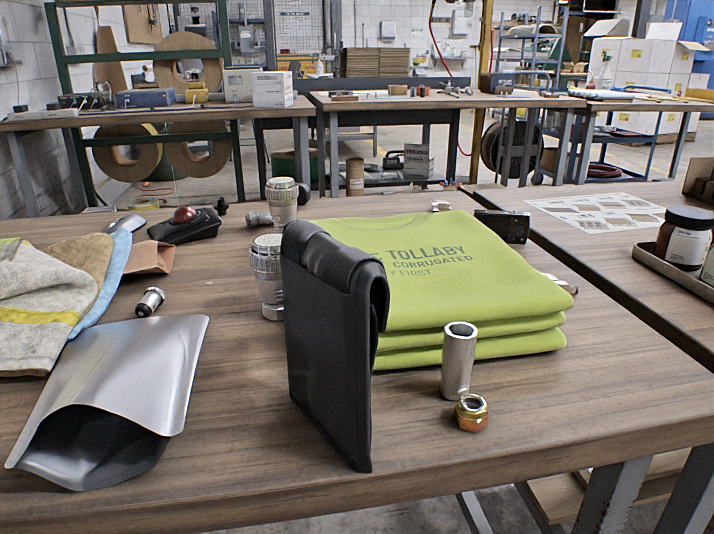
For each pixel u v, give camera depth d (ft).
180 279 2.207
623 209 3.149
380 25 30.583
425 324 1.488
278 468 1.194
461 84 10.292
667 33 18.793
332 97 7.525
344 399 1.106
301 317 1.210
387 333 1.518
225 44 9.141
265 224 2.861
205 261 2.396
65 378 1.349
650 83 18.751
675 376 1.508
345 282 0.979
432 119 10.645
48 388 1.359
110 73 11.949
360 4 29.890
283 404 1.417
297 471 1.185
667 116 19.972
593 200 3.340
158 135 9.638
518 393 1.451
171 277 2.227
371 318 1.037
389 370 1.567
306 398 1.280
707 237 2.131
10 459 1.067
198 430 1.316
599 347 1.670
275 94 7.266
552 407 1.390
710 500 1.869
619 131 13.133
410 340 1.509
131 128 9.716
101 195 11.511
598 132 13.114
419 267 1.885
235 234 2.749
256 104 7.384
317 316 1.128
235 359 1.627
